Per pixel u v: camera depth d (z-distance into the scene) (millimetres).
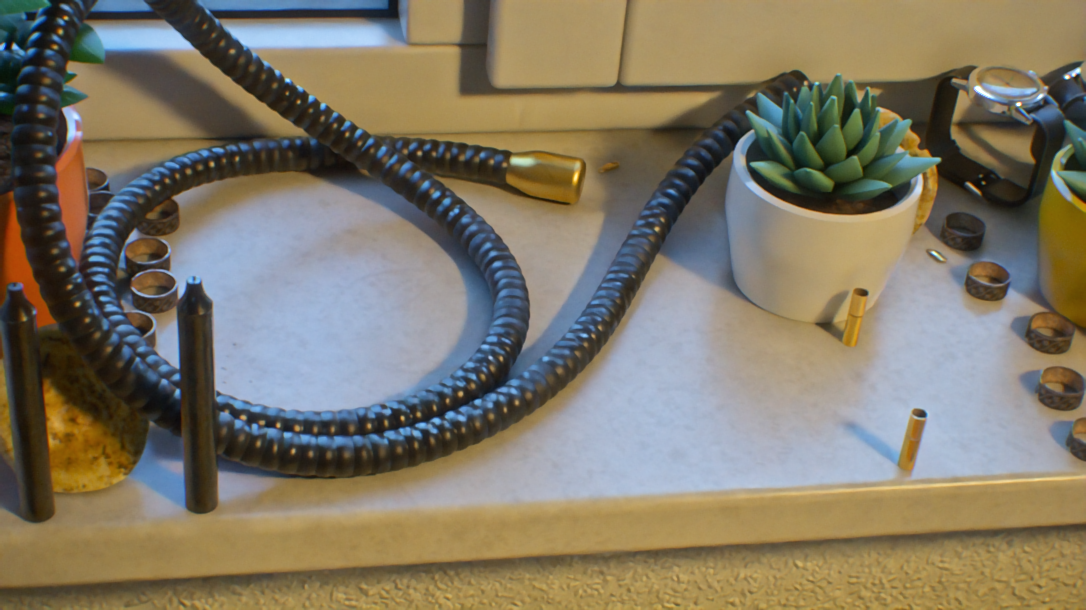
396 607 866
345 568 846
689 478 779
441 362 824
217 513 742
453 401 784
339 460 750
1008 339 869
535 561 863
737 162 852
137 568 743
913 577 911
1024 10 945
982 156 988
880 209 862
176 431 733
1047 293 888
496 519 759
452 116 955
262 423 760
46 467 717
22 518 731
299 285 857
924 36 945
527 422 798
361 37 931
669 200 892
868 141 827
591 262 889
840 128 850
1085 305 869
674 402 815
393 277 868
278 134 945
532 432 793
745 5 918
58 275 703
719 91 972
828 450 799
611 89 961
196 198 903
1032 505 805
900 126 857
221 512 742
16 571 734
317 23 938
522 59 916
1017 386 843
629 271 859
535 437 791
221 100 928
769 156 852
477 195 924
